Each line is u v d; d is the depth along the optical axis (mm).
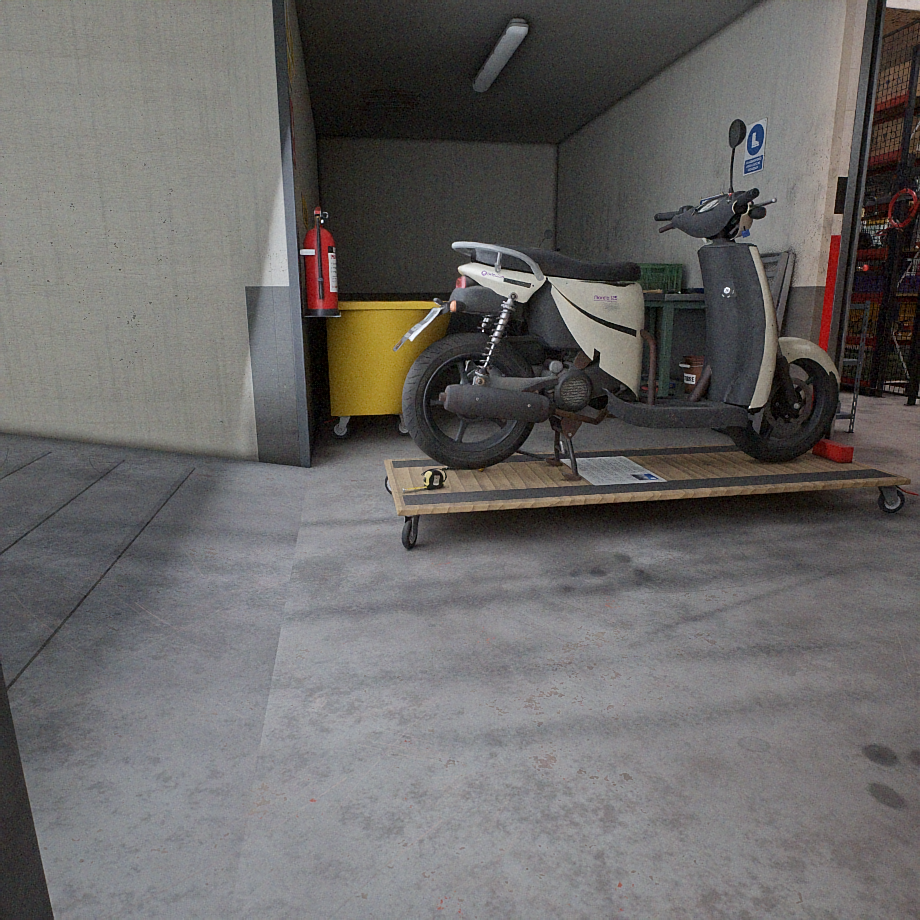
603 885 970
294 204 3072
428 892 961
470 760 1238
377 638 1686
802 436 2803
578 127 7009
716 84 4476
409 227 7651
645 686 1471
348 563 2164
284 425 3306
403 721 1354
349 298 7720
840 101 3414
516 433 2557
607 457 2918
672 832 1067
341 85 5576
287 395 3274
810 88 3591
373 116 6547
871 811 1104
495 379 2439
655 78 5320
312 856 1024
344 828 1079
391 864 1009
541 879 981
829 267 3623
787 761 1228
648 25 4351
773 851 1027
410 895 956
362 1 3982
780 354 2622
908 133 5138
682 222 2660
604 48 4761
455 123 6832
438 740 1295
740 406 2702
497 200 7752
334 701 1422
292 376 3257
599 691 1454
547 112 6433
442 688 1469
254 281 3123
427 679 1504
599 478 2582
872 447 3781
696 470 2696
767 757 1239
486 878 984
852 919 910
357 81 5476
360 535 2418
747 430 2738
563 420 2538
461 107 6253
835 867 995
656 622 1761
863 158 3518
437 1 3989
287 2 3148
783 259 3775
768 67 3929
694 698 1426
